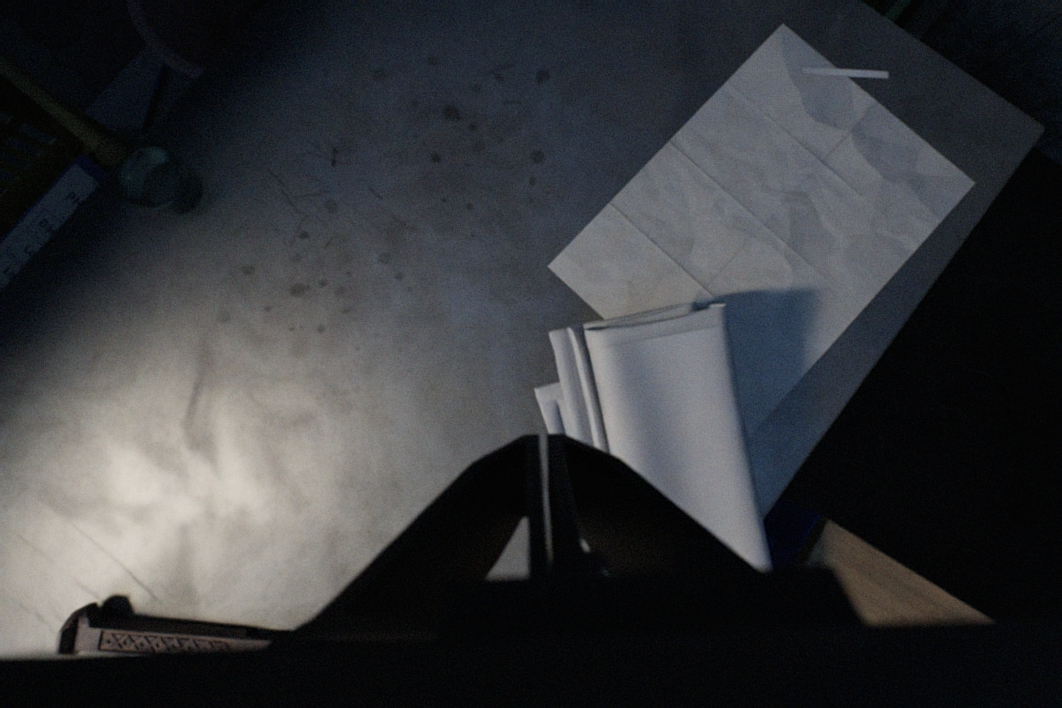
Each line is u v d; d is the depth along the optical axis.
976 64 1.189
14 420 0.403
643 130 0.427
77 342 0.410
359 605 0.060
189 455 0.399
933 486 1.168
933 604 0.399
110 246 0.419
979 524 1.158
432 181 0.423
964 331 1.208
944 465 1.173
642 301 0.410
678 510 0.069
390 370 0.406
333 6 0.442
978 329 1.208
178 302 0.413
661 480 0.341
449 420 0.401
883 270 0.412
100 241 0.419
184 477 0.397
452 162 0.425
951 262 1.227
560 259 0.415
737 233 0.416
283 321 0.411
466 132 0.428
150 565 0.390
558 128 0.428
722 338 0.336
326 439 0.400
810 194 0.420
